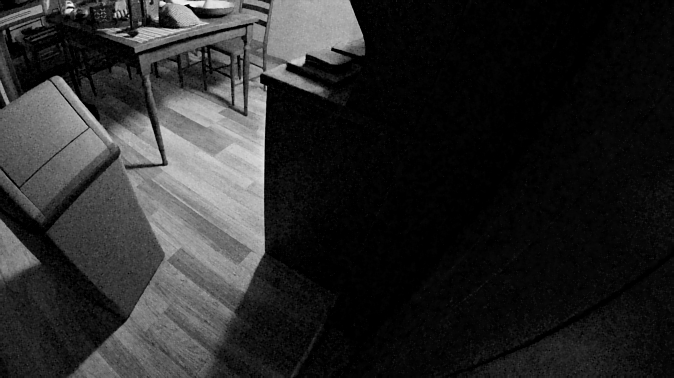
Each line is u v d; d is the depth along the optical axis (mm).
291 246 1115
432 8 426
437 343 319
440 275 477
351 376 750
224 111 2019
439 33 447
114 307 798
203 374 838
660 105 113
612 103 171
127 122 1704
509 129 356
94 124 620
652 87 124
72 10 1157
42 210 463
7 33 2024
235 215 1375
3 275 768
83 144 585
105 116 1702
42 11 710
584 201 172
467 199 455
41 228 462
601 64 203
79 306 844
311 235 1000
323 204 868
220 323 989
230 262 1188
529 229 244
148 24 1185
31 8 661
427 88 519
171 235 1203
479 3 287
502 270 263
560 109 276
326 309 1135
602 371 90
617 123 158
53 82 516
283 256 1202
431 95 391
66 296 848
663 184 99
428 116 412
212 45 1837
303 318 1085
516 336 178
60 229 528
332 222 900
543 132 305
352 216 839
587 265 141
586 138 199
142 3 1049
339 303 919
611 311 105
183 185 1431
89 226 636
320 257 1062
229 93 2228
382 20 477
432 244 554
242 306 1061
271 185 935
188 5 1451
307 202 898
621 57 169
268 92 705
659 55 118
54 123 515
